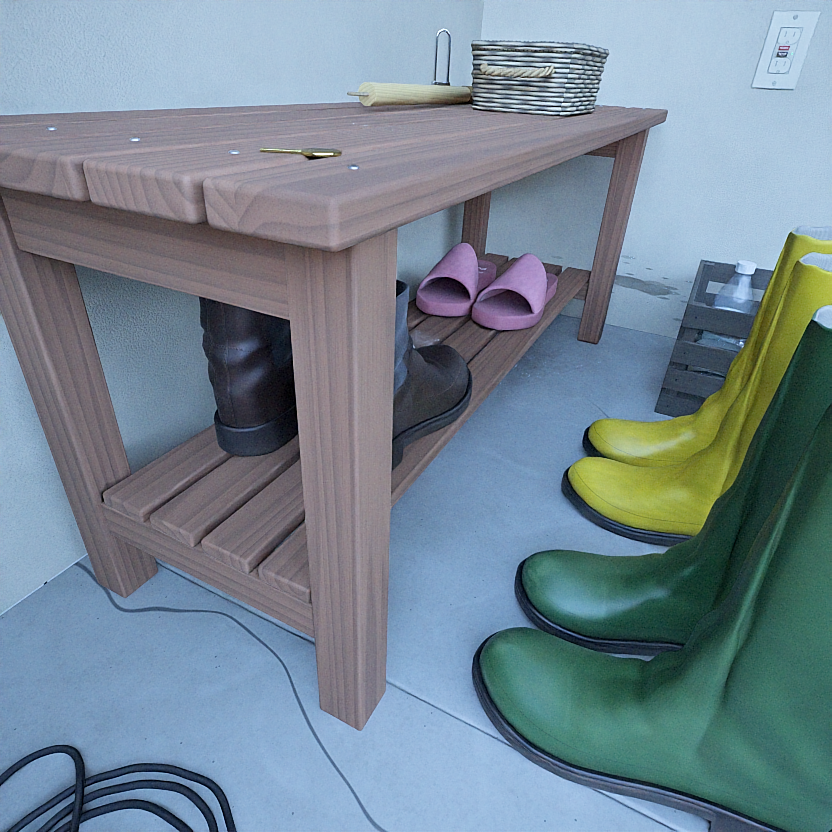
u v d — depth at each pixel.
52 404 0.483
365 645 0.440
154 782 0.446
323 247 0.227
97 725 0.488
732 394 0.739
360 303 0.292
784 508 0.328
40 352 0.453
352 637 0.429
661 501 0.686
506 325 0.884
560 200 1.266
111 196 0.270
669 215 1.180
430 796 0.452
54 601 0.597
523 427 0.931
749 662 0.363
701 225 1.161
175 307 0.673
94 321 0.585
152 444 0.699
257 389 0.548
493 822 0.438
